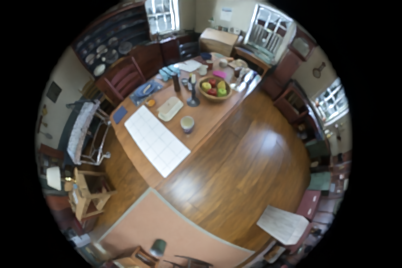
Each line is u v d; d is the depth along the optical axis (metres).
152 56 1.257
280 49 0.583
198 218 1.041
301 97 0.802
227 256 0.740
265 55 0.986
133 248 0.724
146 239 0.861
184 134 0.570
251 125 1.427
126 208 1.025
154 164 0.519
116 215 0.950
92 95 0.980
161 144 0.551
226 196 1.131
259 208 1.040
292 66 0.610
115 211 0.974
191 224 1.005
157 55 1.309
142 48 0.928
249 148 1.317
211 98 0.589
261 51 0.912
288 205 0.969
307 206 0.597
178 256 0.703
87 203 0.459
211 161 1.267
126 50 0.895
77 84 0.482
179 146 0.549
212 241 0.897
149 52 1.118
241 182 1.181
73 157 0.509
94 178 1.106
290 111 1.268
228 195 1.137
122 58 0.868
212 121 0.595
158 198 1.110
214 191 1.155
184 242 0.893
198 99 0.631
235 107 0.658
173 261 0.704
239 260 0.647
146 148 0.544
